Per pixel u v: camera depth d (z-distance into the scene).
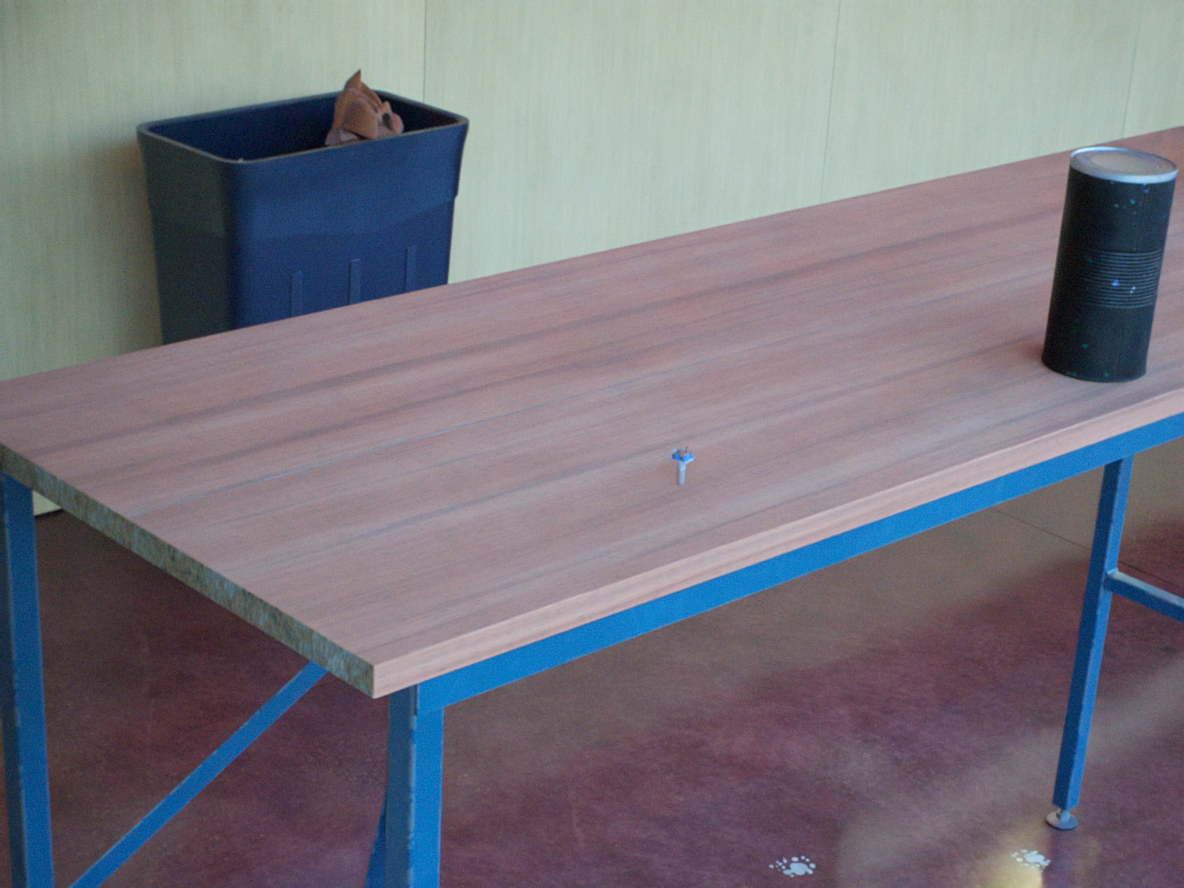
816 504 1.912
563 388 2.115
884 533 1.984
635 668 3.970
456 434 1.997
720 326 2.302
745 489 1.931
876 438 2.056
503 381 2.121
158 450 1.920
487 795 3.556
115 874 3.290
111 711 3.712
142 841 2.281
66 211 4.175
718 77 5.224
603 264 2.457
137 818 3.428
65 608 4.027
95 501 1.823
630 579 1.760
